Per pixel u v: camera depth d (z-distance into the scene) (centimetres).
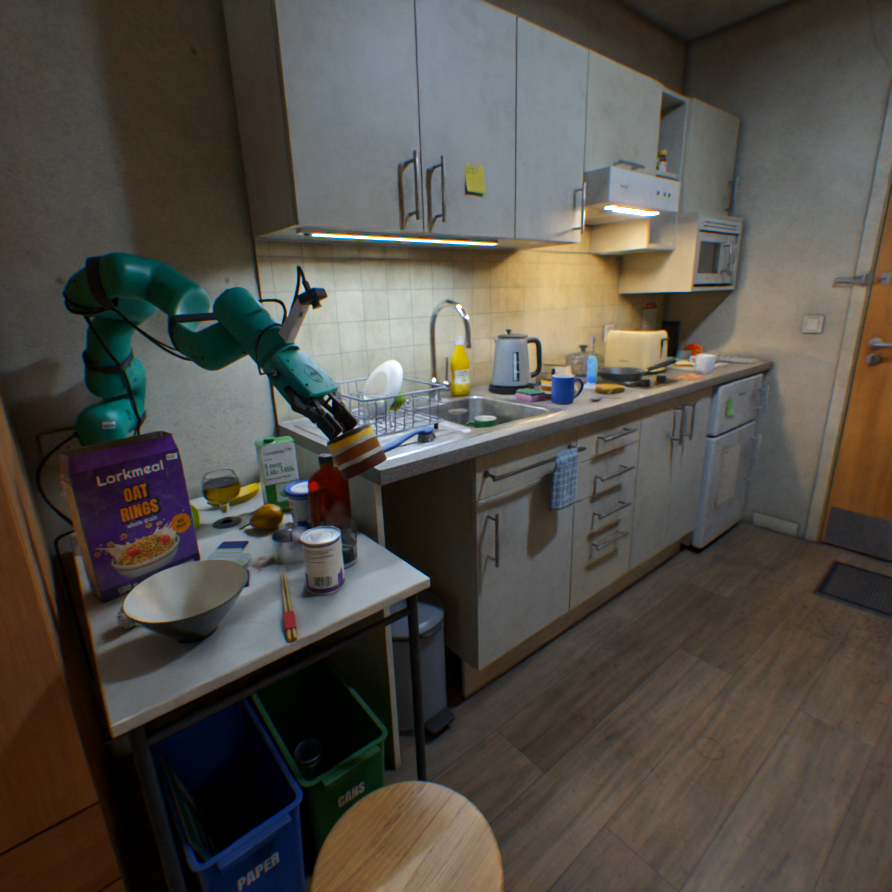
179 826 98.6
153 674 76.4
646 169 204.1
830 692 162.7
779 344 252.5
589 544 183.1
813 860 115.4
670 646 185.9
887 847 117.6
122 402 120.1
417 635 104.0
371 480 116.7
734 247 250.1
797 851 117.4
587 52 169.4
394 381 148.0
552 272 224.8
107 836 89.4
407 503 168.1
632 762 140.7
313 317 157.7
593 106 176.6
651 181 189.3
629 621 200.6
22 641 75.5
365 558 108.4
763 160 242.0
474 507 140.6
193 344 87.0
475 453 131.0
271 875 103.0
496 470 142.3
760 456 270.0
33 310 115.4
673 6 222.9
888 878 111.5
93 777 87.1
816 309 237.8
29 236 112.5
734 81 244.6
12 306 113.0
